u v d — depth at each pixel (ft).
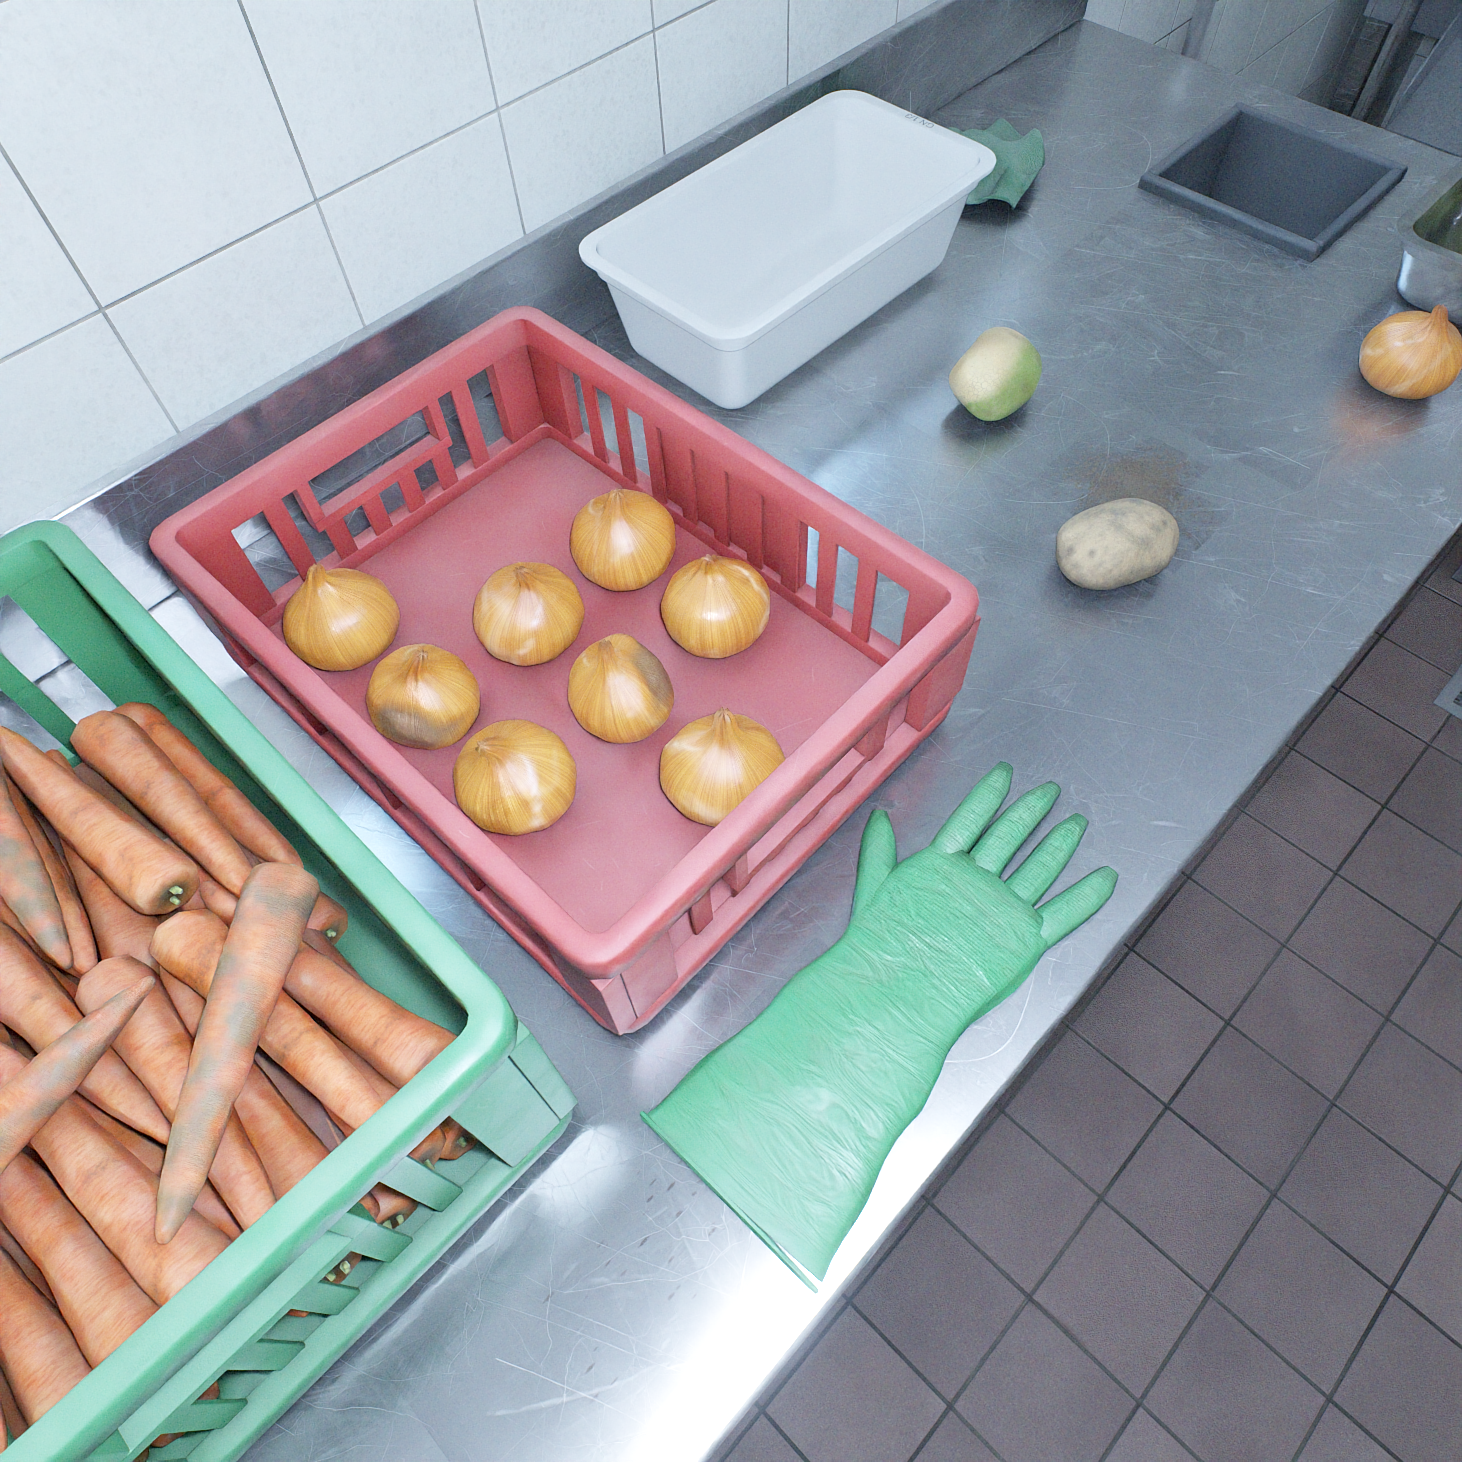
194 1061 1.437
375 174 2.274
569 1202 1.706
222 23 1.891
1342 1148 4.379
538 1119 1.601
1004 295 2.950
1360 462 2.564
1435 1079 4.520
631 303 2.602
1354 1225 4.222
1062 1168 4.364
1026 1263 4.178
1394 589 2.348
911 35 3.163
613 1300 1.629
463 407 2.361
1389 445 2.593
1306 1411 3.892
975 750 2.149
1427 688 5.605
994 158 2.735
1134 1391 3.938
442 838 1.670
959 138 2.790
